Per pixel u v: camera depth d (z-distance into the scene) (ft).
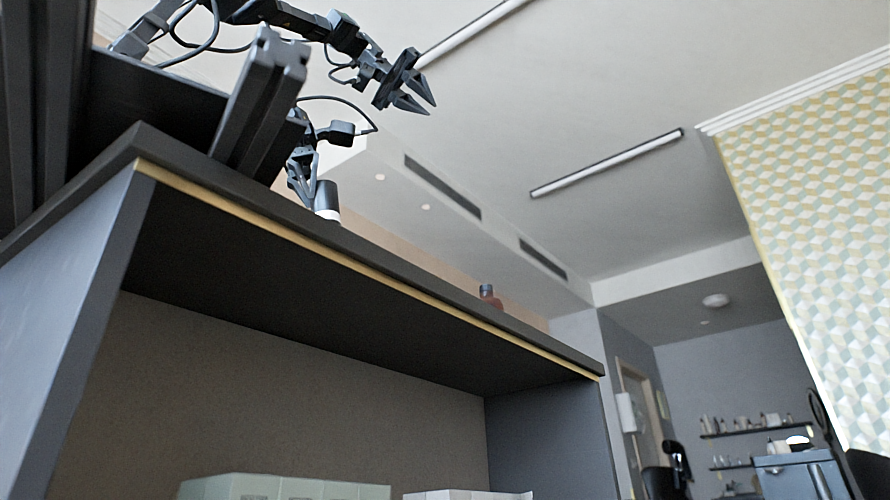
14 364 1.181
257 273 1.871
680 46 10.051
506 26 9.508
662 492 12.731
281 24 2.986
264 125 1.339
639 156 12.924
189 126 1.519
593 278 18.924
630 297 18.171
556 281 16.756
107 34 9.055
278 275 1.891
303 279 1.927
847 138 10.158
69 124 1.313
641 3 9.204
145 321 1.970
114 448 1.741
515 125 11.786
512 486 3.212
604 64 10.362
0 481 0.927
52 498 1.566
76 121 1.411
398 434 2.822
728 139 11.651
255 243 1.689
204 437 1.990
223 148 1.409
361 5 9.026
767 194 10.625
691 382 21.588
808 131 10.665
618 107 11.417
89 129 1.514
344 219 12.422
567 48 9.988
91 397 1.741
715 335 21.800
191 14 9.050
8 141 1.544
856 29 9.865
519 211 14.877
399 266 1.942
